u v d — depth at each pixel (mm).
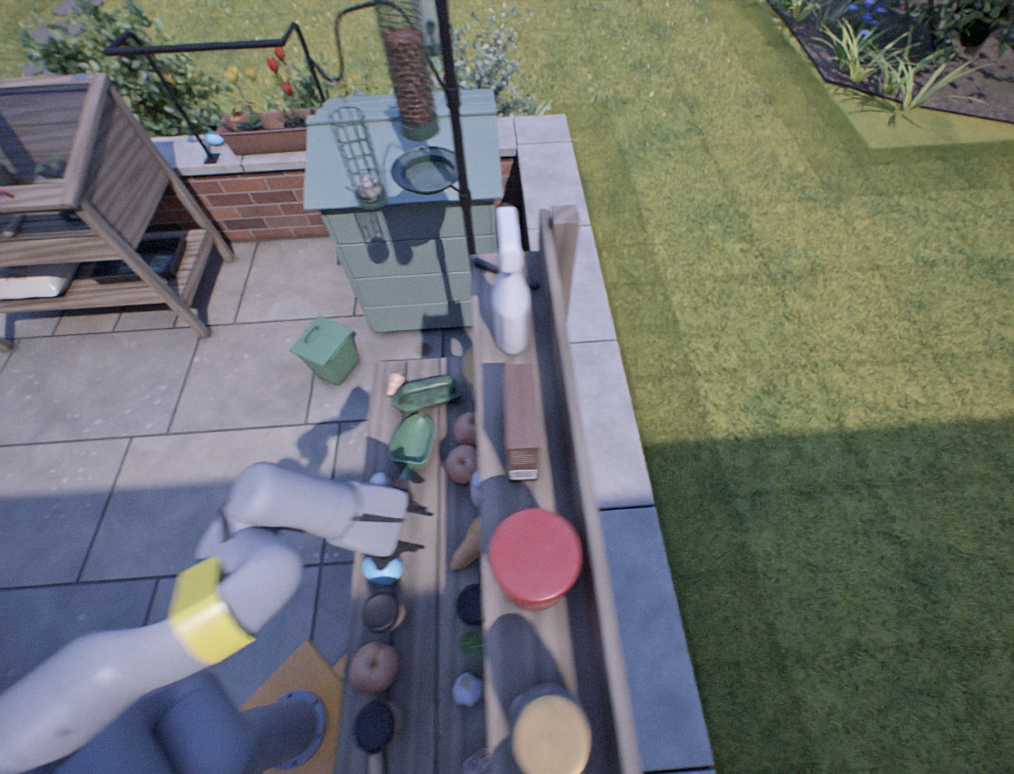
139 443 1954
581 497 542
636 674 1107
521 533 486
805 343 2264
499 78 2335
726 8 4087
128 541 1749
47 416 2028
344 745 762
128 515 1799
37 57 2205
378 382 1115
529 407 563
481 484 640
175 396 2068
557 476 644
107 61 2171
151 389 2089
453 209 1630
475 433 967
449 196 1553
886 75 3154
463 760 749
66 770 533
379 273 1868
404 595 875
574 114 3260
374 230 1684
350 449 1924
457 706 786
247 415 2014
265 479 526
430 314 2108
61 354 2197
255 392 2072
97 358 2181
